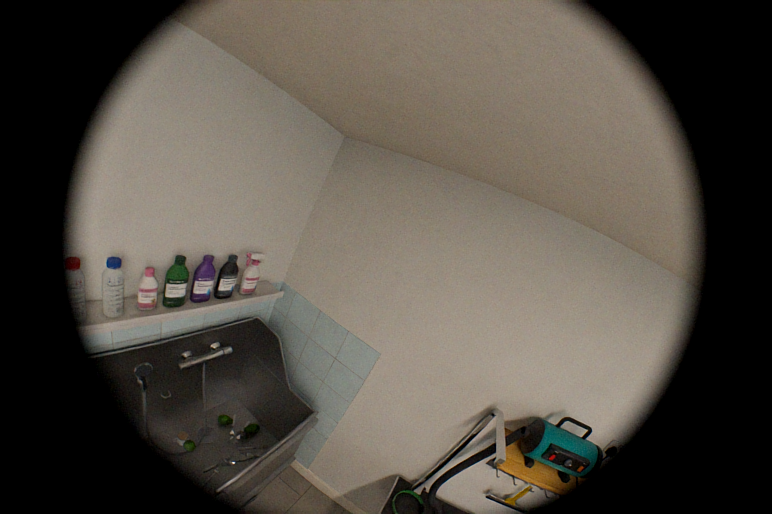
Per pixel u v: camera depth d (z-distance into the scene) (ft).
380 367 3.458
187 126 1.846
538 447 1.960
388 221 3.487
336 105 2.420
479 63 0.938
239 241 3.075
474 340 2.934
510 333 2.758
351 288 3.704
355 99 2.046
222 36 1.428
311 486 3.898
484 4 0.596
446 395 3.034
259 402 3.877
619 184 1.235
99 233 1.491
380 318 3.486
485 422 2.685
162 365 2.418
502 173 2.293
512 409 2.659
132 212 1.727
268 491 3.372
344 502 3.622
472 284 2.981
